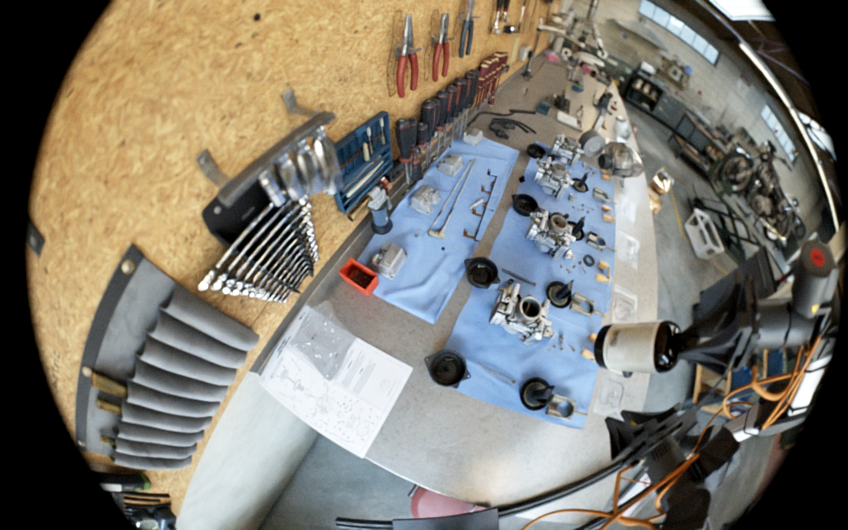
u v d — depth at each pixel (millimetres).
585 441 375
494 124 925
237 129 201
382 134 461
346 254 585
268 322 388
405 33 319
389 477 925
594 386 442
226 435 353
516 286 468
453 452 374
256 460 497
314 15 190
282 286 395
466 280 570
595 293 567
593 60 1004
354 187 462
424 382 448
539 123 1000
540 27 1067
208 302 246
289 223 331
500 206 698
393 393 430
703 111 3152
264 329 382
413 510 563
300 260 392
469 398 434
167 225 160
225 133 189
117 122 62
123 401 85
